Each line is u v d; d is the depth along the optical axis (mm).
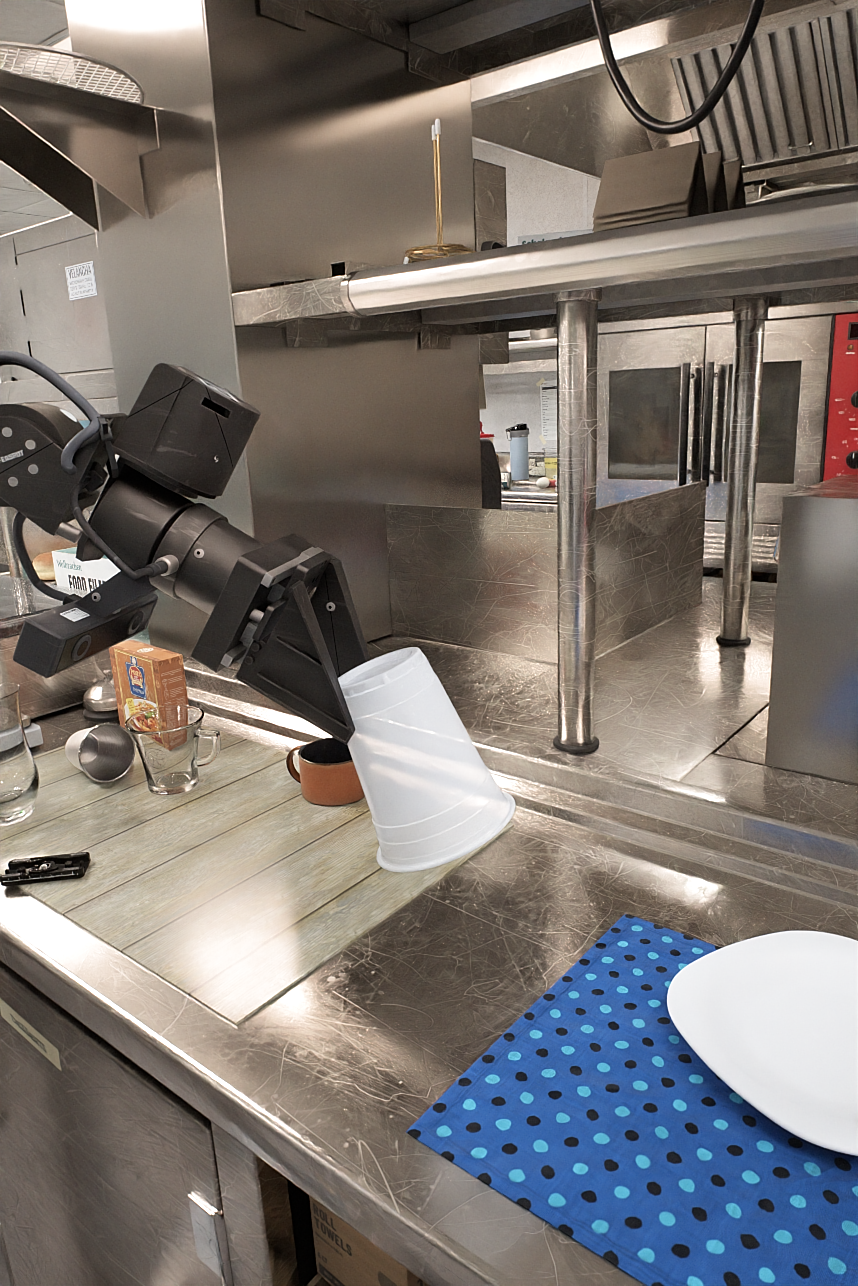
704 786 888
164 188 1178
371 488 1409
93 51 1203
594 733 1036
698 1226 476
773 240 698
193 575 527
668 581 1495
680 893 792
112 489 528
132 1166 783
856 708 859
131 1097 747
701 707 1103
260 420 1214
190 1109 694
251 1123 575
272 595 528
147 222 1217
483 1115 556
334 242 1275
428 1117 557
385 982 690
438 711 1132
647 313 1367
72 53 970
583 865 846
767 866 798
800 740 902
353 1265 657
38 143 1199
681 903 777
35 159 1199
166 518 528
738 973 657
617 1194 497
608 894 796
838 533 831
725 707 1100
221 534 533
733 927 739
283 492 1265
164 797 1027
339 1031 639
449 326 1497
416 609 1449
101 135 1146
